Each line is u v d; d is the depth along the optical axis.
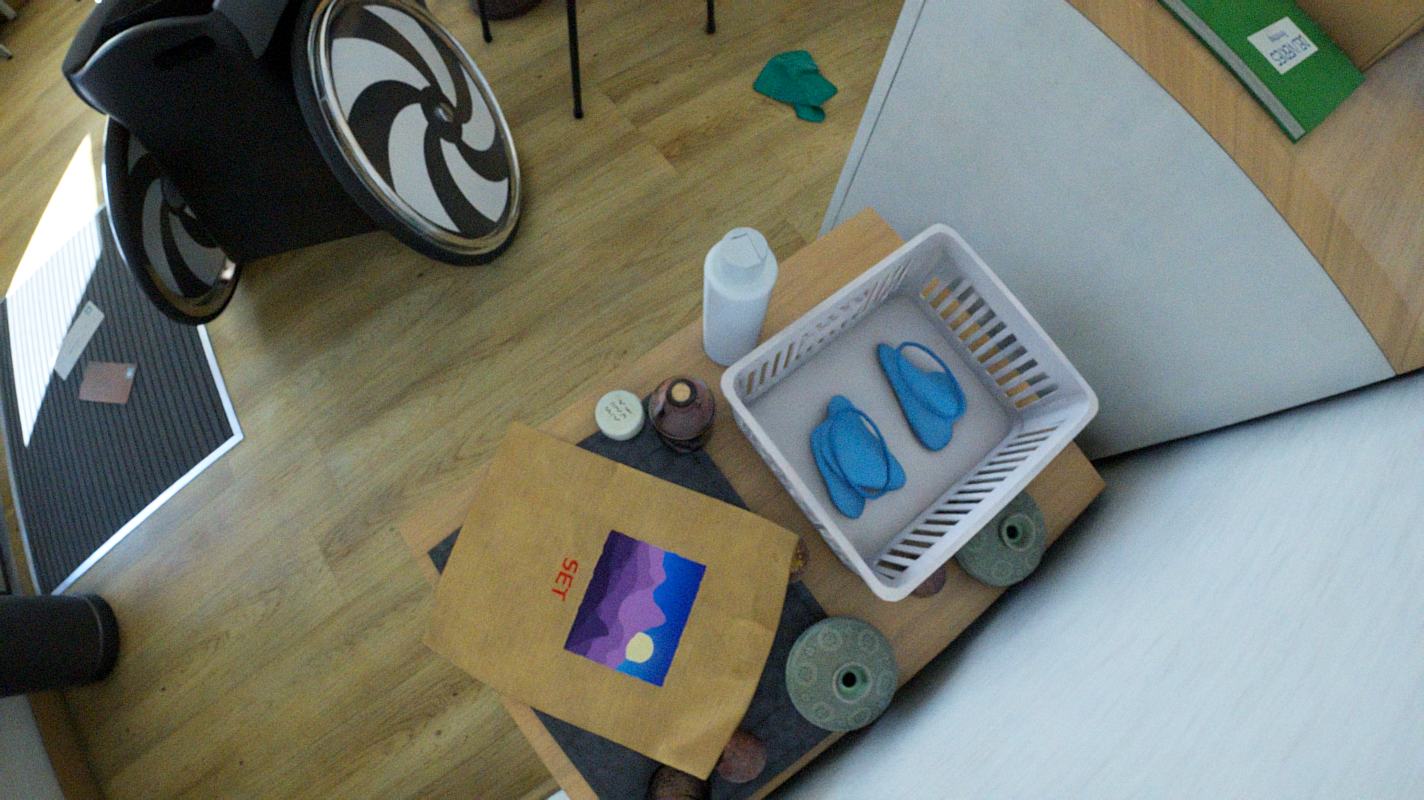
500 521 0.444
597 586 0.432
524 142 1.289
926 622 0.431
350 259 1.200
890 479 0.446
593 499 0.450
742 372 0.391
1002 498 0.360
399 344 1.144
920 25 0.408
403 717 0.944
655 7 1.427
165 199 0.886
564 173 1.264
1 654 0.665
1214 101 0.255
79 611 0.876
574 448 0.461
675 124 1.307
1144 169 0.324
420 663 0.973
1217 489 0.338
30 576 0.970
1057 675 0.309
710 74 1.355
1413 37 0.293
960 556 0.420
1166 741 0.202
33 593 0.960
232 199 0.853
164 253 0.875
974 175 0.467
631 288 1.185
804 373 0.483
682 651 0.420
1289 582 0.216
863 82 1.359
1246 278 0.299
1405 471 0.195
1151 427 0.447
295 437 1.085
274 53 0.663
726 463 0.465
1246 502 0.298
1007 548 0.406
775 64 1.355
